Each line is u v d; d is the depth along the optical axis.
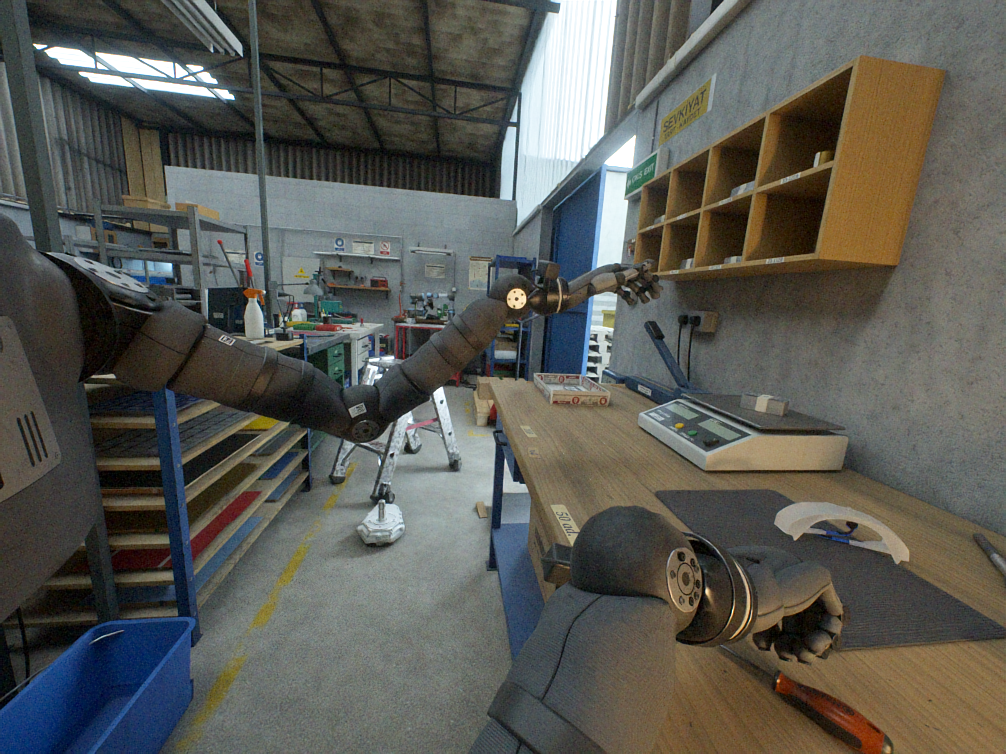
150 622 1.067
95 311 0.357
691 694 0.340
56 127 6.727
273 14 4.882
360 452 2.893
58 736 0.938
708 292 1.397
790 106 0.873
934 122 0.750
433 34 5.033
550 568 0.310
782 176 0.945
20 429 0.264
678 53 1.570
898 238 0.792
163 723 0.987
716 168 1.125
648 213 1.537
